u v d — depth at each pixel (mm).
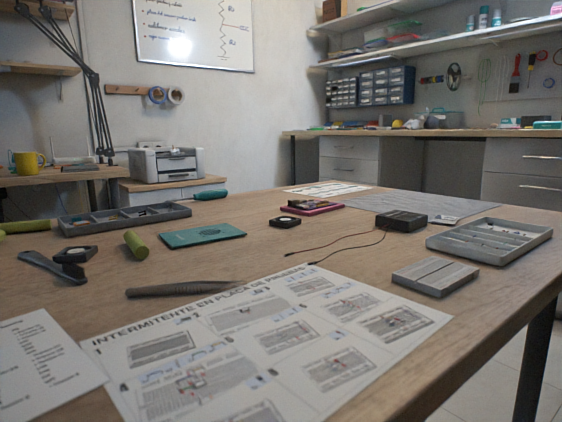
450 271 384
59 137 2086
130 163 2187
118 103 2254
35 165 1478
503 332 301
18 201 2014
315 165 3419
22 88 1938
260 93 2899
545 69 2022
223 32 2603
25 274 411
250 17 2717
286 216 632
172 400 215
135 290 351
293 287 369
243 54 2734
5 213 1985
